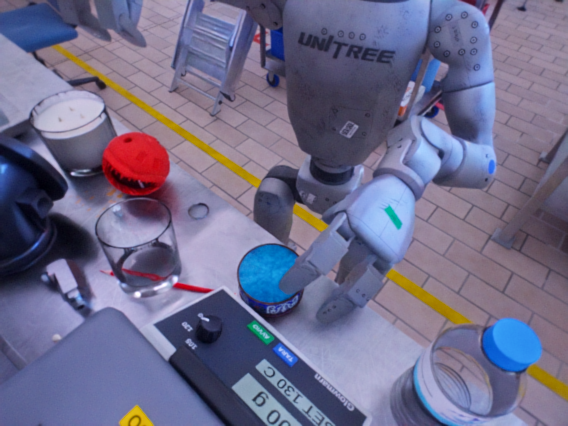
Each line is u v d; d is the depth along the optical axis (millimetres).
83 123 515
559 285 1464
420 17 460
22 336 396
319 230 1608
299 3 497
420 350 398
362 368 384
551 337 1325
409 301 1401
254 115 2135
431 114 2136
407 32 467
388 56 484
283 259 421
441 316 1366
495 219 1676
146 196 530
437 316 1365
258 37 2766
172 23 2879
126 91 2257
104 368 221
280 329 409
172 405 209
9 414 204
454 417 249
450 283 1456
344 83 526
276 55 2164
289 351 351
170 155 1894
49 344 391
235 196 1724
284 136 2019
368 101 541
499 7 2111
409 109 1715
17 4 3027
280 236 880
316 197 763
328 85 539
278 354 343
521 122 2163
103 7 400
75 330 237
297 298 405
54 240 475
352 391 370
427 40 489
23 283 436
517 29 2981
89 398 210
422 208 1707
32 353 385
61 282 411
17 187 412
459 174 469
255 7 539
